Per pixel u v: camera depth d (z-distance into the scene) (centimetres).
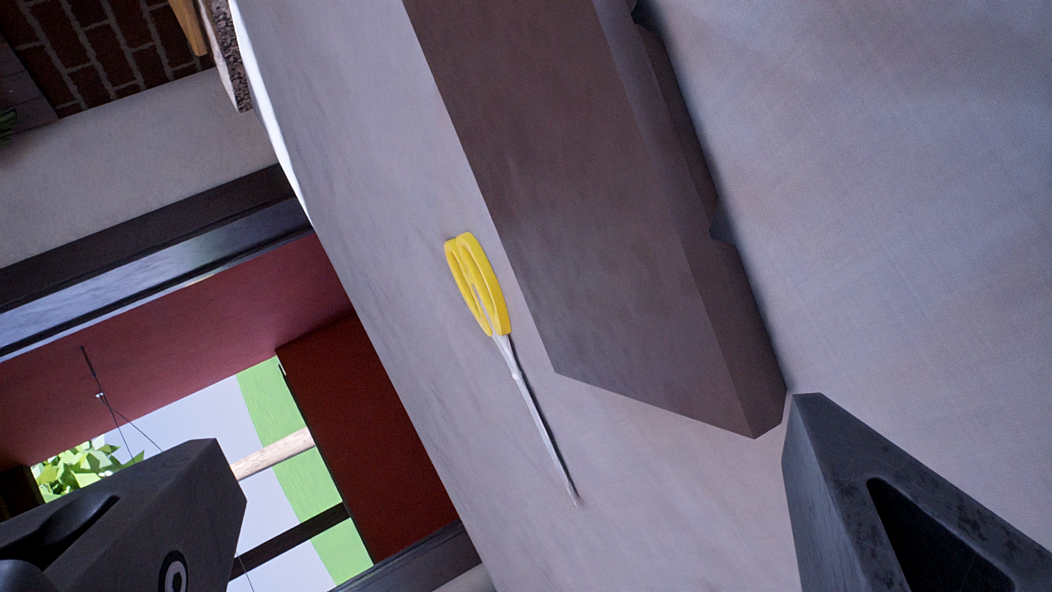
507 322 45.0
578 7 21.2
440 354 66.3
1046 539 17.5
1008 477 17.6
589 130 23.5
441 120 40.9
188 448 12.6
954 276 16.6
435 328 63.7
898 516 11.5
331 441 579.8
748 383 22.5
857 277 19.1
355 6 45.6
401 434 590.0
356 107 55.6
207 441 12.8
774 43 18.2
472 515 88.1
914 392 19.1
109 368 457.1
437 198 47.5
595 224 25.8
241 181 212.2
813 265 20.3
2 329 202.6
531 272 32.9
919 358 18.4
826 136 18.0
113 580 9.9
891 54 15.7
